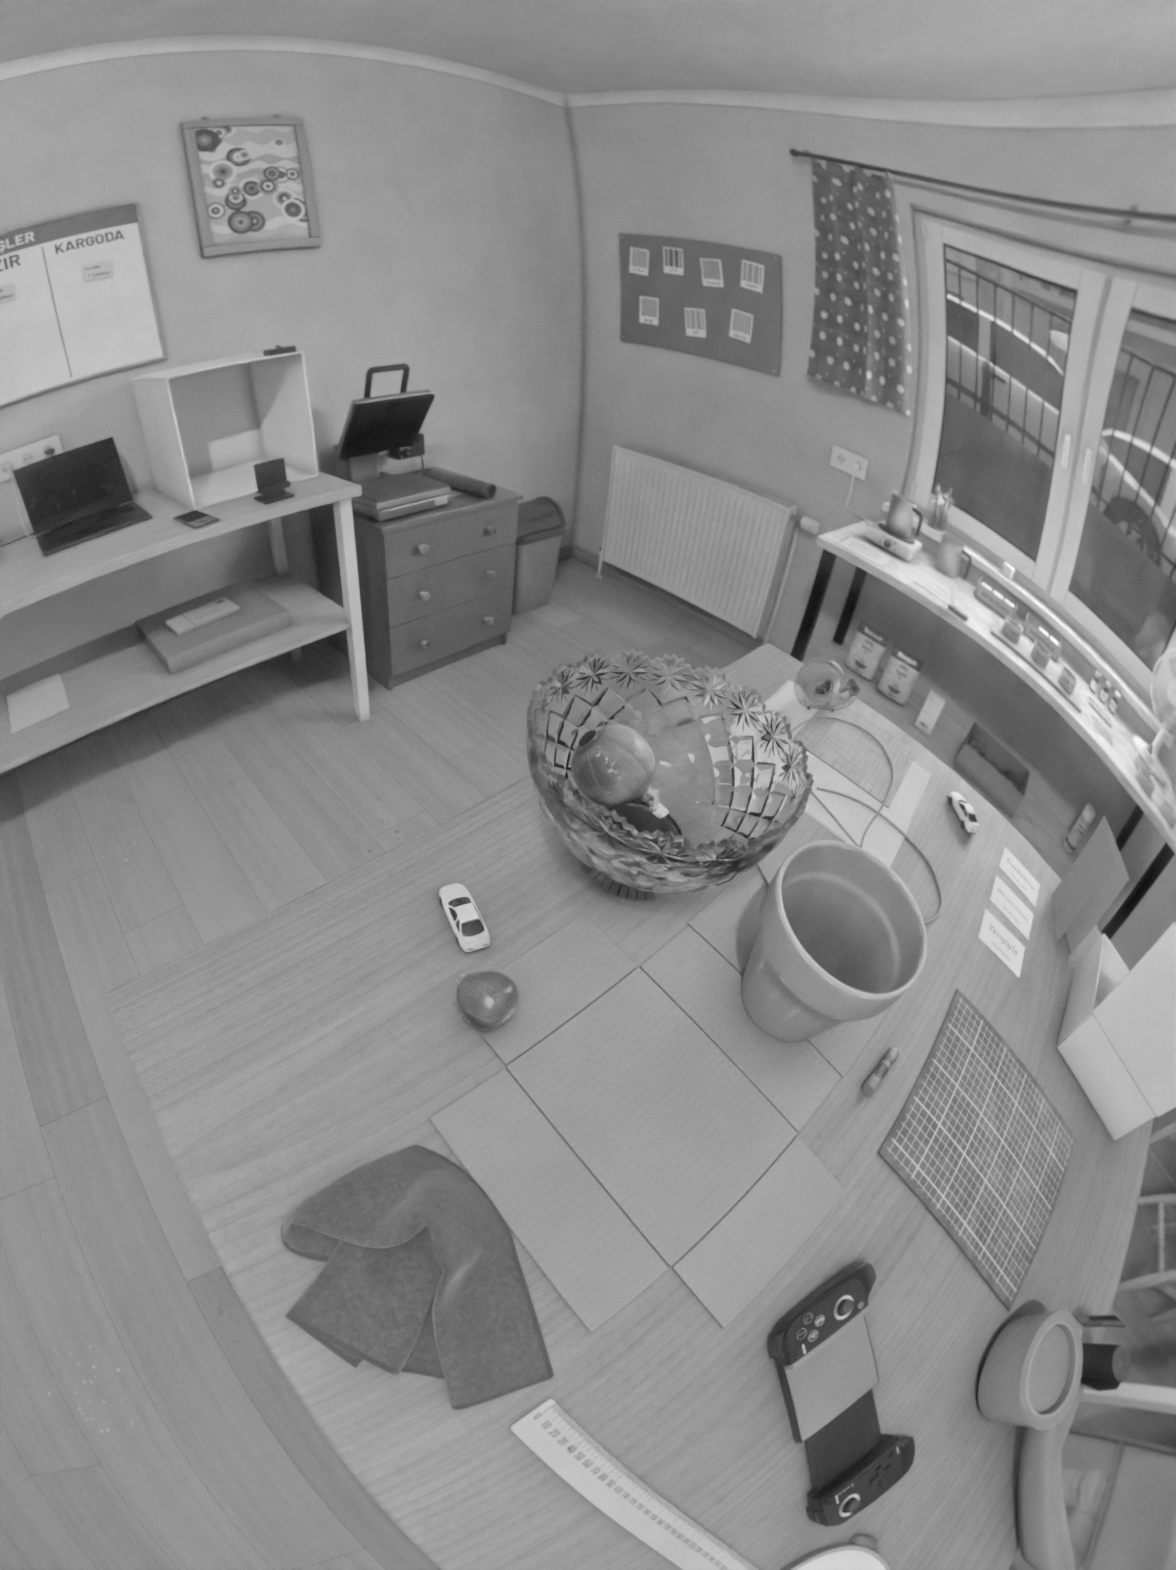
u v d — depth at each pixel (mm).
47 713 1739
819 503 1683
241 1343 901
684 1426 212
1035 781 1183
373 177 1384
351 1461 242
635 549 2516
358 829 1817
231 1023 488
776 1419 185
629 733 492
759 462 1828
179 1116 434
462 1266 313
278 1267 348
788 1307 254
